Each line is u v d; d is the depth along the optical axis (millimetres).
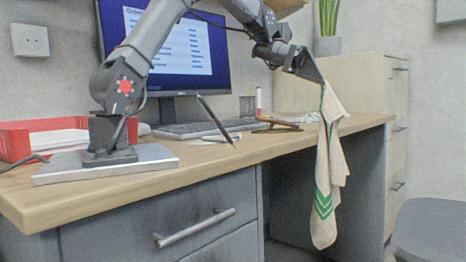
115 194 381
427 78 1699
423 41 1690
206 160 519
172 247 492
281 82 1747
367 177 1373
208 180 543
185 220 509
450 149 1669
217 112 1463
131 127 703
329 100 766
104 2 878
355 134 1385
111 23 893
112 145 468
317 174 778
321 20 1798
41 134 784
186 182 466
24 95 879
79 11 976
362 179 1390
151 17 542
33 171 491
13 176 463
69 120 920
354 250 1458
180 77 1077
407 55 1750
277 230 1755
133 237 438
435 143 1712
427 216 870
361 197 1403
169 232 486
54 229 359
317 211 783
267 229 1814
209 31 1183
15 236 437
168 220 483
